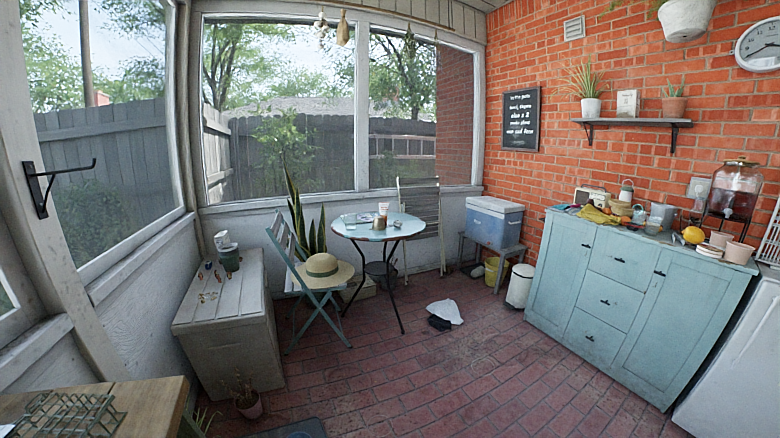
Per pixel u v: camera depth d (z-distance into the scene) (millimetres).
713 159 734
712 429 501
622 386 921
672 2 540
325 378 1191
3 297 254
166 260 979
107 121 616
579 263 1200
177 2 966
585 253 1162
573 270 1245
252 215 1672
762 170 561
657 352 776
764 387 389
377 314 1785
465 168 2392
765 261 504
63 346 333
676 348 700
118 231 689
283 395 1047
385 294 2054
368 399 1071
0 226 249
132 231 786
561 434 772
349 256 2083
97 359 411
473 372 1218
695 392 581
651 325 816
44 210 321
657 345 780
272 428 847
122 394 249
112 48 582
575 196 1458
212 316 872
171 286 988
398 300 1966
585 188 1423
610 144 1251
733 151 652
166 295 919
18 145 263
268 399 1010
